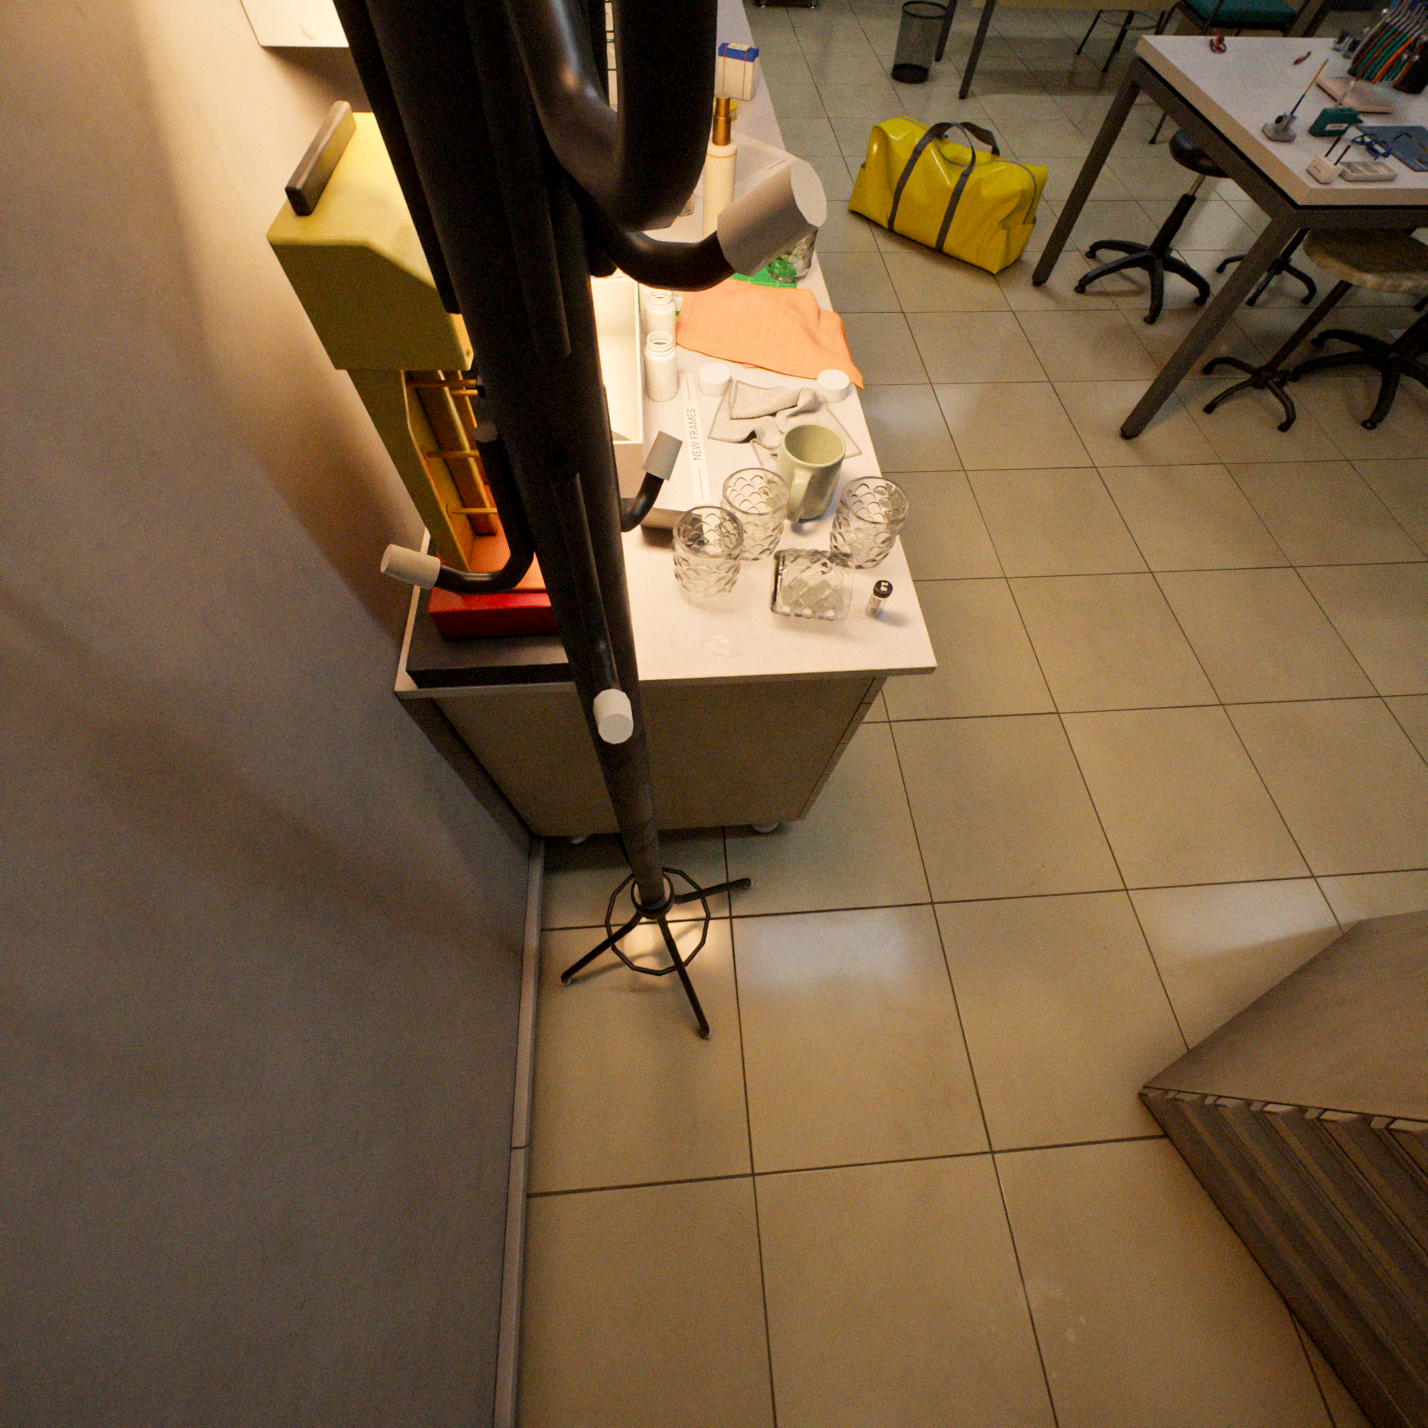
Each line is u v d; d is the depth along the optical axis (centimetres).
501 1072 105.7
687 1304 107.8
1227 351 248.3
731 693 83.6
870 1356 105.4
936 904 141.6
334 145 39.2
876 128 270.0
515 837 122.7
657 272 15.5
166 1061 37.2
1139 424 214.3
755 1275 109.9
